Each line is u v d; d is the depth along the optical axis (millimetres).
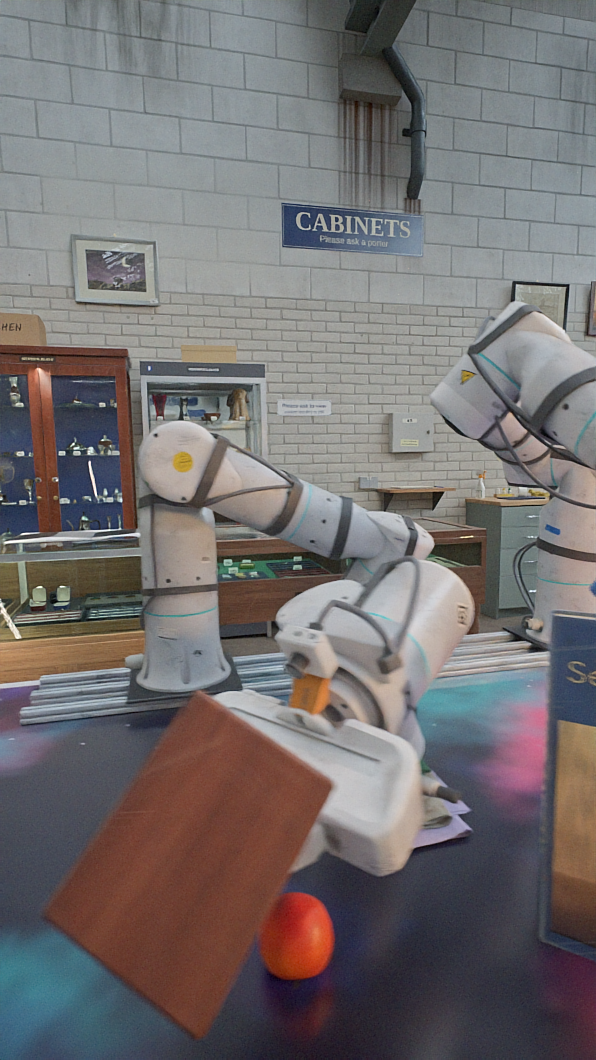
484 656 1099
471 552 2339
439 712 867
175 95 3761
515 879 521
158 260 3857
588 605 1078
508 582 4219
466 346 4451
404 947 451
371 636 432
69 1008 406
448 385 807
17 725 848
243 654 3571
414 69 4099
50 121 3613
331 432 4281
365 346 4262
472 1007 401
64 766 730
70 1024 394
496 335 771
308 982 422
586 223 4560
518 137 4340
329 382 4233
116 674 1004
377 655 424
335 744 399
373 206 4151
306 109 3962
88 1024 394
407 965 435
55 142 3634
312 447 4261
